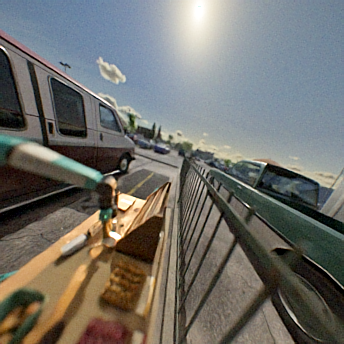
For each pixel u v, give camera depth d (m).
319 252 0.851
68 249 0.407
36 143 1.036
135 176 3.372
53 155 0.303
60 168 0.297
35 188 1.145
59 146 1.256
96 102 1.705
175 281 0.931
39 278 0.331
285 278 0.172
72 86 1.311
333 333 0.115
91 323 0.268
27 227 1.022
